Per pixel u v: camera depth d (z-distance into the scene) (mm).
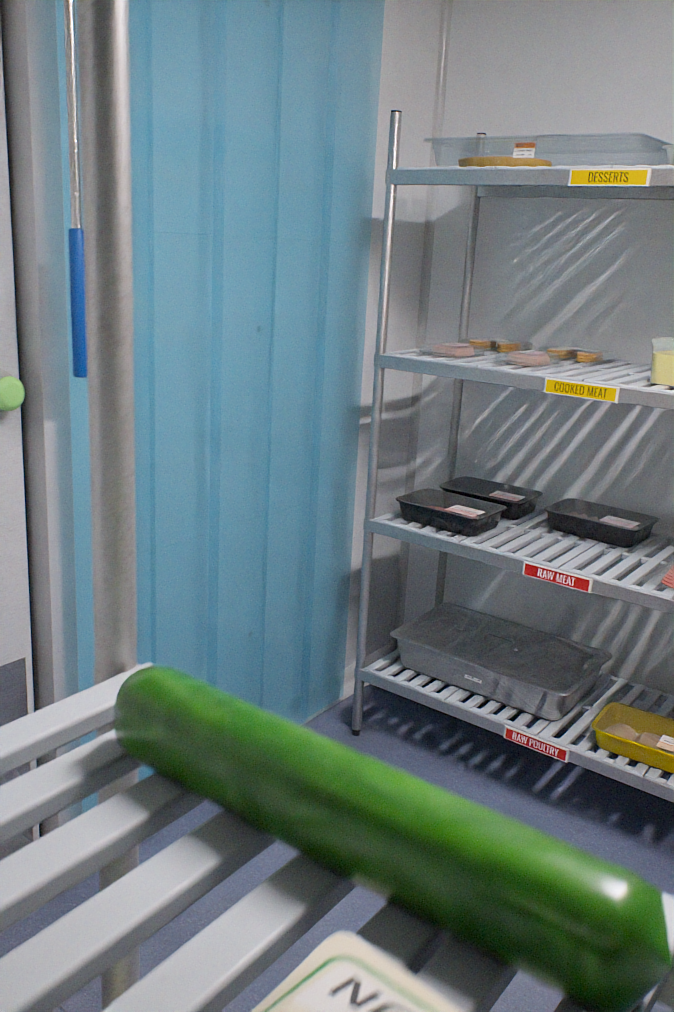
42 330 1686
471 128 2543
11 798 433
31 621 1888
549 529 2398
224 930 358
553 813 2289
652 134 2263
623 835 2219
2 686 1847
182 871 390
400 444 2811
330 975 295
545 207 2460
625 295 2377
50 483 1771
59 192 1655
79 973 340
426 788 380
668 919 378
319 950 311
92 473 539
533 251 2504
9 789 440
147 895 375
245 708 437
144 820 424
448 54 2541
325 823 383
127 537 550
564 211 2431
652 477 2428
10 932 1816
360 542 2742
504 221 2537
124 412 528
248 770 408
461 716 2354
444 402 2765
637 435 2430
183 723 434
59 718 505
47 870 386
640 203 2311
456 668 2414
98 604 560
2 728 492
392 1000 286
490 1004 341
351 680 2851
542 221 2472
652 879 2069
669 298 2313
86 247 503
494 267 2581
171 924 1857
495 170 2010
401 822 364
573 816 2281
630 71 2265
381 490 2777
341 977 294
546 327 2523
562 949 325
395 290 2611
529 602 2724
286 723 426
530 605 2724
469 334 2669
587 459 2527
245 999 1686
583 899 325
